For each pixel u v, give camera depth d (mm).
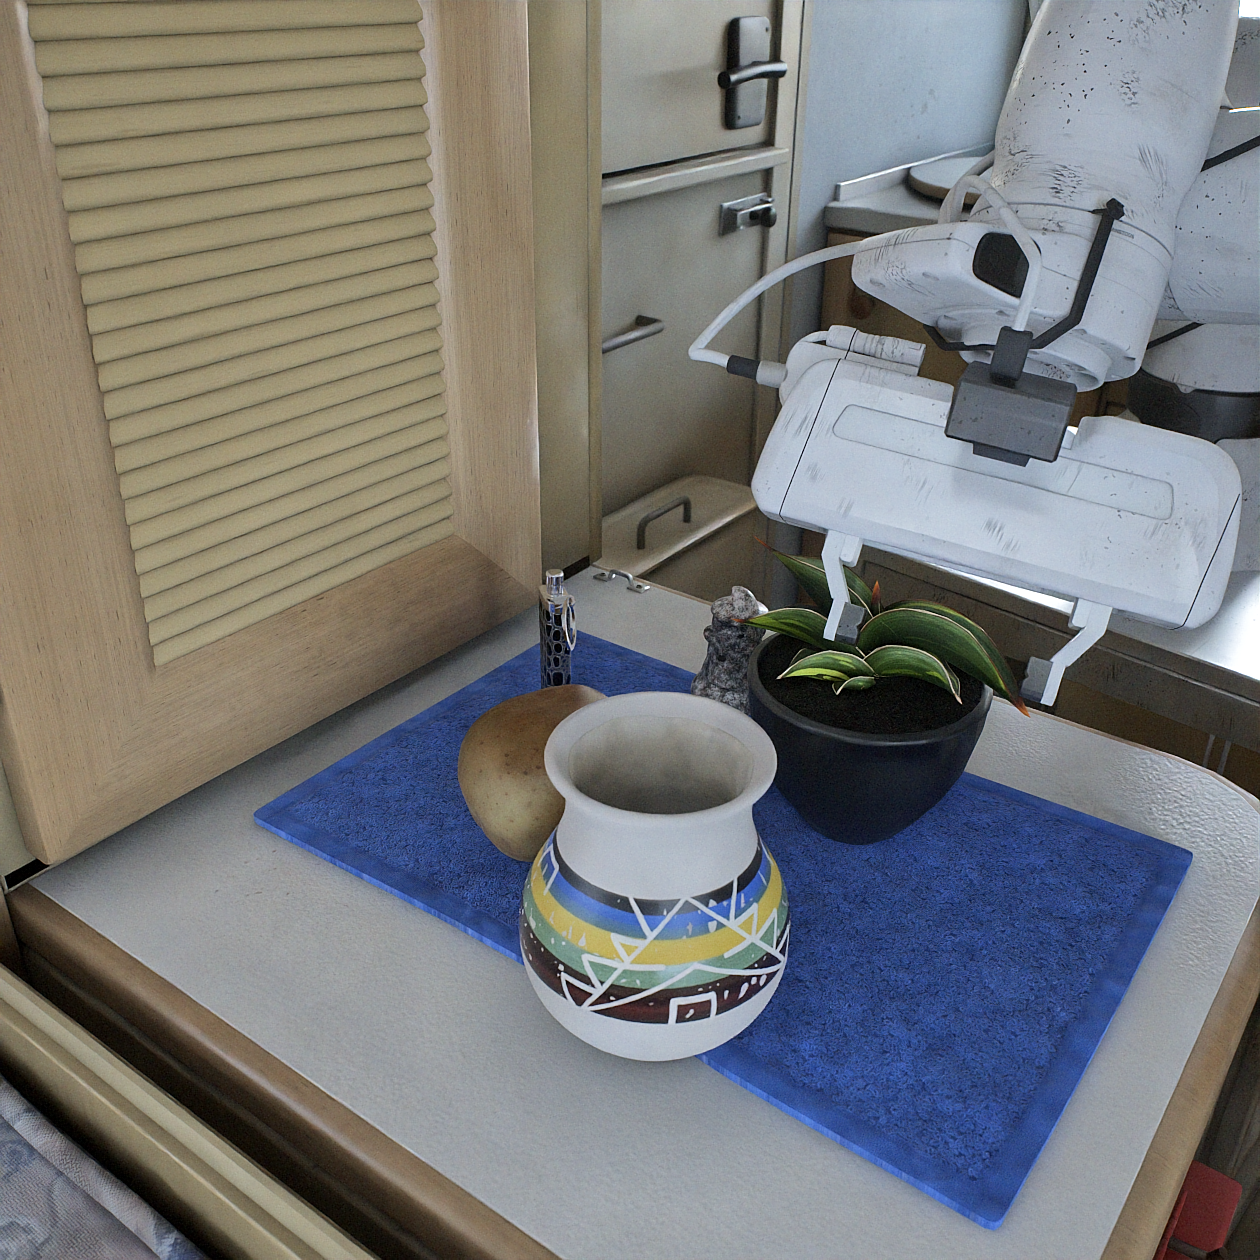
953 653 550
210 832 598
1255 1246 1306
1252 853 591
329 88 548
